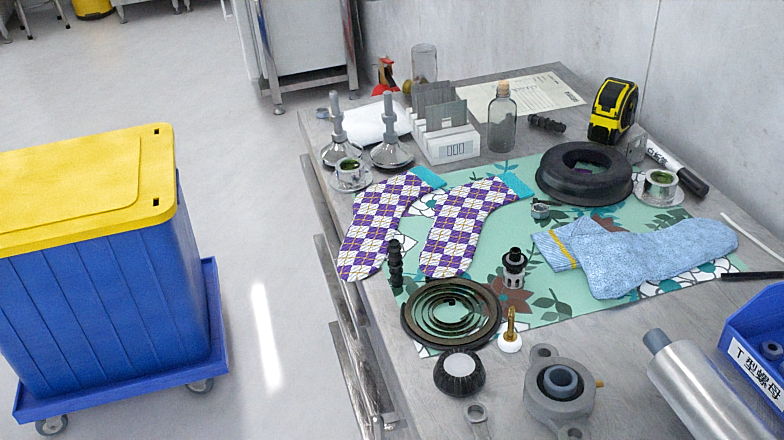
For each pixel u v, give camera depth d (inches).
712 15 32.30
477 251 29.79
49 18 165.08
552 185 32.27
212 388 66.96
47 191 54.79
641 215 31.04
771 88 29.67
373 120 38.53
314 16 108.17
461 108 35.82
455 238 30.34
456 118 36.10
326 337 71.53
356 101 42.52
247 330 73.17
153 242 53.31
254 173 99.12
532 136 37.54
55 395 60.45
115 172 56.44
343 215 32.75
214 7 161.75
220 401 65.58
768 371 21.93
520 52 54.98
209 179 98.68
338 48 112.51
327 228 35.30
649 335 22.83
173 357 61.64
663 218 30.74
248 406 64.86
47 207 52.85
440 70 77.33
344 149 36.05
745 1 30.01
